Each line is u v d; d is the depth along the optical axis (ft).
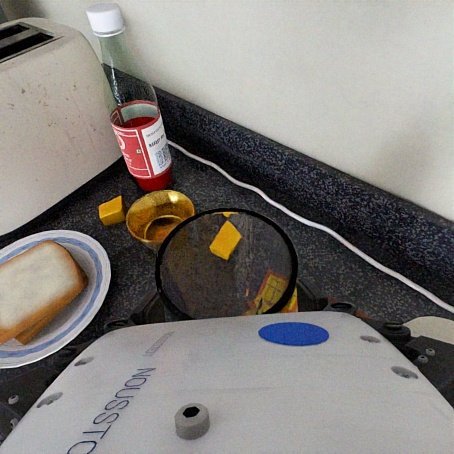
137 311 0.496
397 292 1.204
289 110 1.307
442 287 1.207
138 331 0.371
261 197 1.552
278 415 0.190
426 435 0.177
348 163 1.270
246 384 0.225
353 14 0.939
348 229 1.402
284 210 1.472
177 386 0.230
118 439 0.184
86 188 1.624
